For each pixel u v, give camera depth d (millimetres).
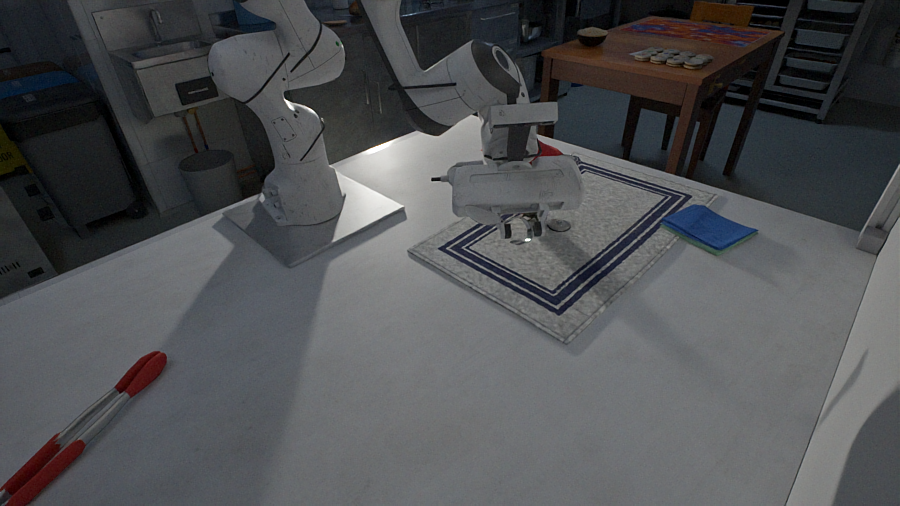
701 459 577
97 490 570
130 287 898
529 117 617
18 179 3015
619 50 2032
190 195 2607
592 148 3058
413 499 552
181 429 639
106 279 922
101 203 2369
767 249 924
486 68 671
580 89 4077
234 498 559
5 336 798
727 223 990
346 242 997
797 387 657
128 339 784
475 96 697
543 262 910
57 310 850
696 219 1000
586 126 3373
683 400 648
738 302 804
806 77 3474
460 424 632
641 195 1108
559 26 3320
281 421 645
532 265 904
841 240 940
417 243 978
